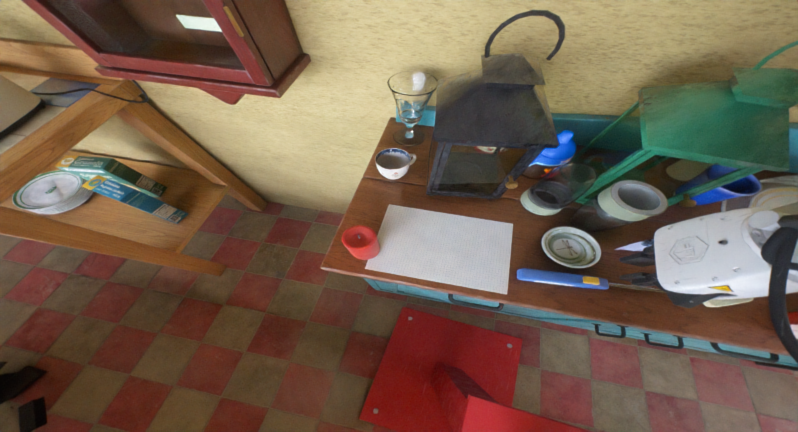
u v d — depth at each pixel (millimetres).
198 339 1159
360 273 456
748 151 321
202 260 1159
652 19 378
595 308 428
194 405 1038
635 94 491
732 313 425
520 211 522
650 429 1008
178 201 1136
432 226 504
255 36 407
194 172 1218
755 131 312
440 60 498
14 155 566
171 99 769
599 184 449
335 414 1026
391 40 478
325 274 1311
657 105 366
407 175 567
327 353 1133
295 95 658
